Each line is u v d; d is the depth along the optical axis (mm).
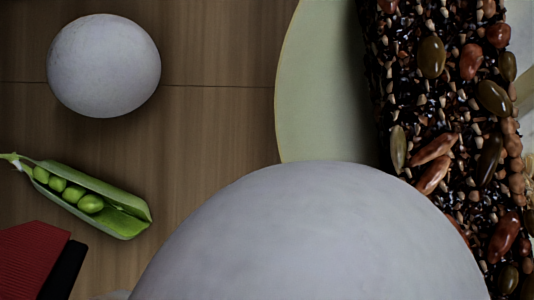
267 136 268
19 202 281
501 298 145
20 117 281
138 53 242
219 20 271
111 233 263
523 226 145
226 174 270
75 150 278
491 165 143
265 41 268
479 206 146
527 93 189
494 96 142
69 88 240
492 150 143
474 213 146
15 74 281
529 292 142
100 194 276
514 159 143
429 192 146
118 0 276
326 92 183
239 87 270
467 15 147
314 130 183
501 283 143
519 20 176
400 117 150
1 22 282
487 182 144
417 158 146
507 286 143
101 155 277
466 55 143
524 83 189
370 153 181
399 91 148
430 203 51
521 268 145
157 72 254
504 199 145
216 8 271
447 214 145
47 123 280
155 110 274
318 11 183
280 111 184
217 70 271
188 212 272
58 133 279
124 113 260
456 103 146
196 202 272
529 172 178
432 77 146
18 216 281
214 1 271
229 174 270
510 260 145
